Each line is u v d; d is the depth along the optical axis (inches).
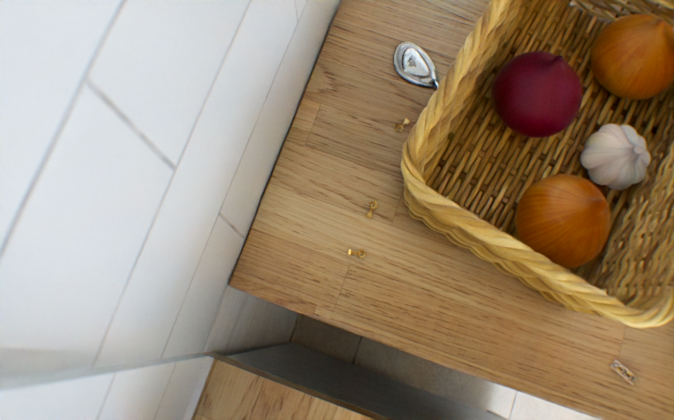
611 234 17.65
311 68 19.45
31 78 5.64
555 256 15.78
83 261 8.04
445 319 17.37
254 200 17.68
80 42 6.25
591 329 17.23
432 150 16.88
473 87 18.59
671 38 16.79
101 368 9.76
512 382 16.87
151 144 9.03
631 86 17.26
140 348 11.70
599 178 17.33
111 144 7.75
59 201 6.92
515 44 19.45
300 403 16.80
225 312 19.24
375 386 30.00
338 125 18.96
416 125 14.11
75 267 7.86
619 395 16.72
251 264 17.85
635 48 16.77
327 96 19.23
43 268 7.04
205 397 16.86
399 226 18.10
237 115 13.02
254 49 12.59
